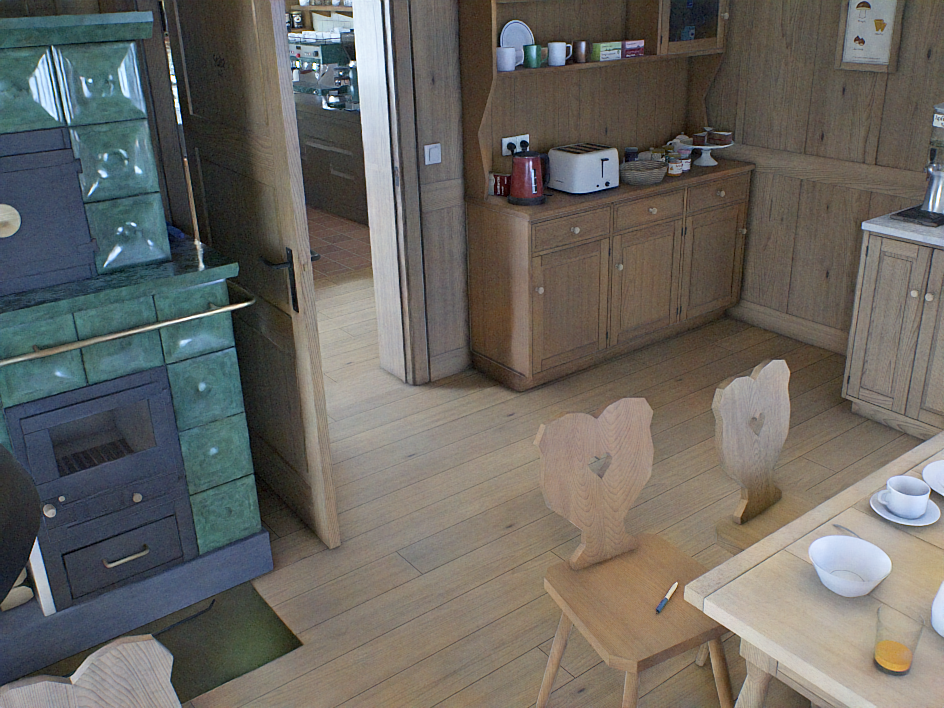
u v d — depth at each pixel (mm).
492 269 4237
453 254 4334
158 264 2666
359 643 2745
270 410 3364
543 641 2733
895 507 1942
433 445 3876
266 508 3453
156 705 1534
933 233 3476
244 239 3137
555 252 4093
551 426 2189
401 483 3596
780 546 1880
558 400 4246
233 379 2801
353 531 3296
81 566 2673
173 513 2836
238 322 3417
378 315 4531
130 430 3021
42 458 2490
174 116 3355
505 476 3624
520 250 4030
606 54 4273
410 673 2623
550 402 4229
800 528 1937
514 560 3110
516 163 4008
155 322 2594
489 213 4143
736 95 4763
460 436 3944
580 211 4113
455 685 2574
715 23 4649
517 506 3420
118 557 2737
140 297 2546
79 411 2515
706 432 3920
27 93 2345
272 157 2741
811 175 4524
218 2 2800
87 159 2472
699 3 4763
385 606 2902
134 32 2427
